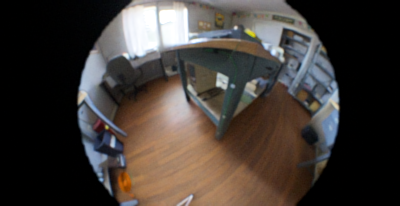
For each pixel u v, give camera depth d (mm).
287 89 1698
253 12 906
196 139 689
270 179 346
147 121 792
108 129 420
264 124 798
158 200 224
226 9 1165
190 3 734
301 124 719
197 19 1242
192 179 425
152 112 905
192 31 1488
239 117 885
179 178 418
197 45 265
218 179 430
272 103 1101
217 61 284
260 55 138
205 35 268
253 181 378
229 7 1009
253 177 405
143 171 381
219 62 278
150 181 335
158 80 1675
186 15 1013
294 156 417
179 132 731
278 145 577
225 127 493
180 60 646
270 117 875
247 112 943
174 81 1559
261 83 950
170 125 783
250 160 524
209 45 216
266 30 1121
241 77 212
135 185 245
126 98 1166
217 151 609
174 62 1896
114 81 630
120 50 647
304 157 339
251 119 860
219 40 173
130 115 832
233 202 267
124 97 1202
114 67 462
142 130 692
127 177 259
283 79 1945
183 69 736
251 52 127
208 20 1395
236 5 822
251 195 285
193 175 451
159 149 577
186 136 706
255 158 530
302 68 853
